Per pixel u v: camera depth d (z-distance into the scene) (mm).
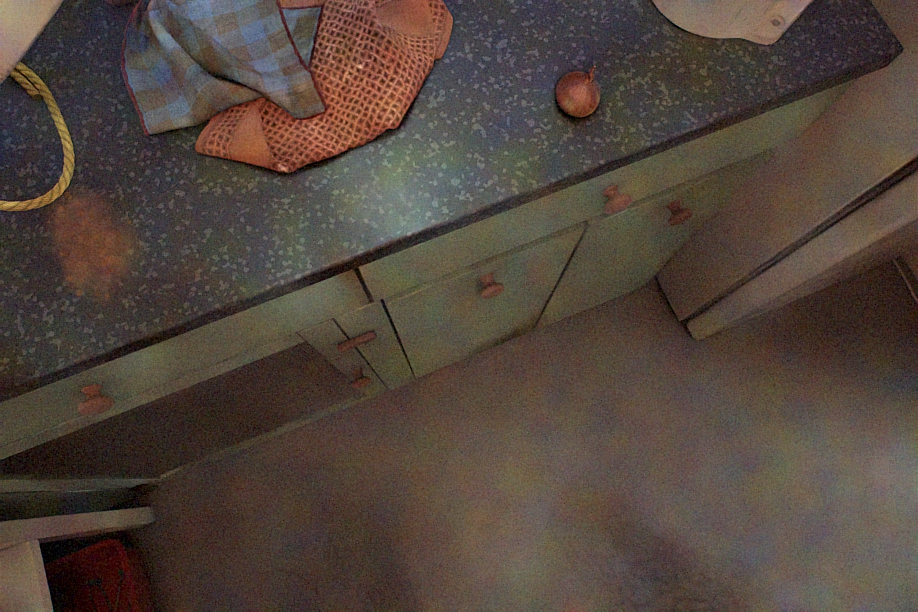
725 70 624
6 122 604
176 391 804
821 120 814
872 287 1509
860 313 1491
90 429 807
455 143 601
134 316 553
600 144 601
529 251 812
